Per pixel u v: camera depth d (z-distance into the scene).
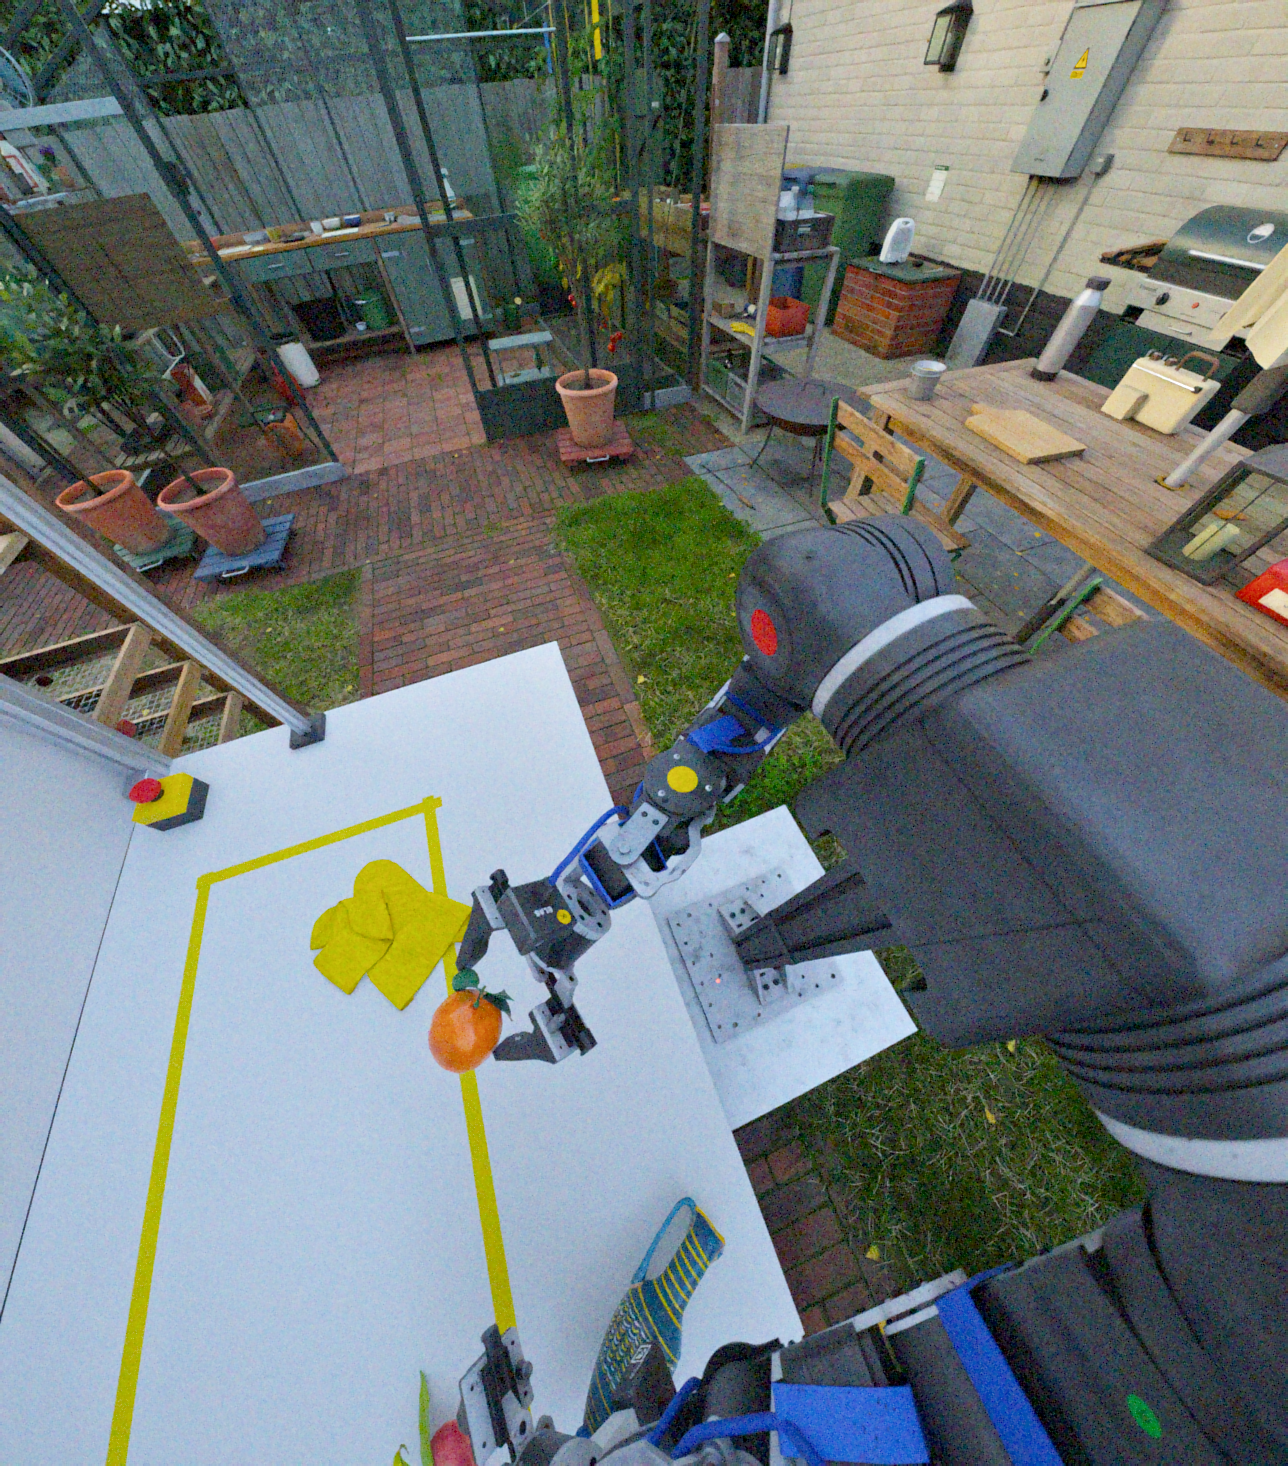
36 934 0.512
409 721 0.766
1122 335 2.050
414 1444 0.339
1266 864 0.107
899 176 3.273
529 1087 0.478
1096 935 0.115
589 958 0.550
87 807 0.616
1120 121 2.142
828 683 0.221
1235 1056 0.113
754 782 1.430
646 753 1.537
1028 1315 0.165
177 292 1.910
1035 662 0.153
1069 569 1.973
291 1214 0.422
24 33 3.349
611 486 2.512
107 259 1.761
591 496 2.461
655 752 1.537
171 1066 0.496
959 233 3.035
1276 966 0.113
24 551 0.778
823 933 0.373
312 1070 0.492
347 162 3.355
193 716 1.193
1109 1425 0.139
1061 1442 0.167
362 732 0.757
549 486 2.545
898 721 0.190
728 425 2.885
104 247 1.733
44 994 0.500
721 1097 0.658
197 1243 0.411
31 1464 0.334
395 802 0.681
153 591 0.992
